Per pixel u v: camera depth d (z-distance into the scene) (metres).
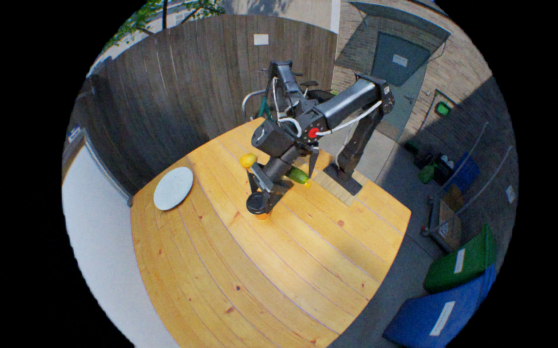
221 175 0.620
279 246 0.430
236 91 1.443
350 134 2.317
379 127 2.437
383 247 0.410
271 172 0.342
